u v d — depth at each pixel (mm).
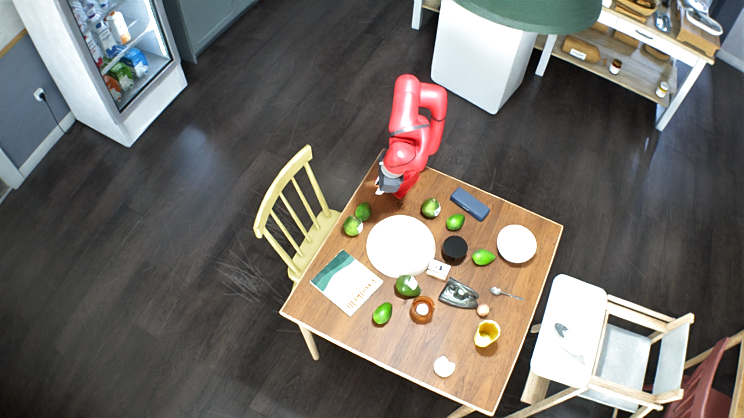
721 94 3413
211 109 3083
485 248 1766
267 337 2302
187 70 3289
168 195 2720
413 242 1684
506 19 652
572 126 3090
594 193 2805
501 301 1656
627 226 2685
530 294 1671
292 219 2660
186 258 2511
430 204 1760
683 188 2852
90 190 2725
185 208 2677
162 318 2323
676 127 3151
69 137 2954
